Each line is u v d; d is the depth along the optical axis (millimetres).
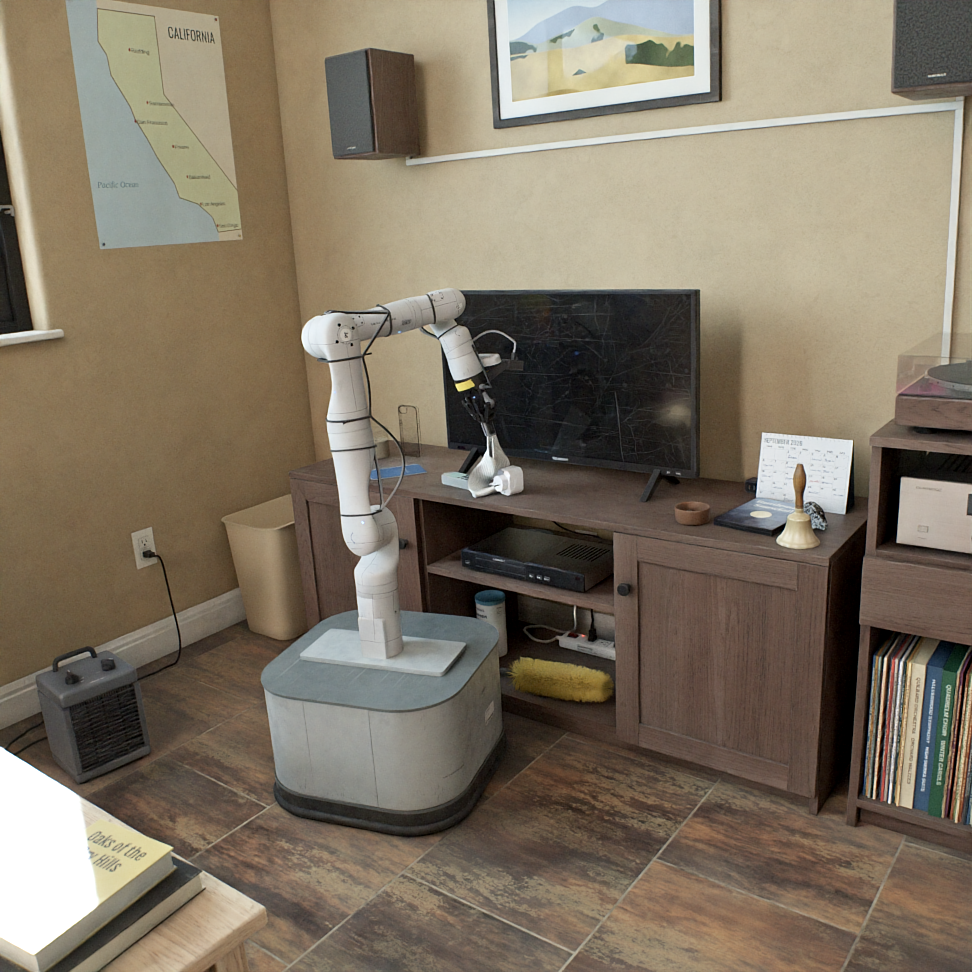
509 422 2403
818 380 2146
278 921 1690
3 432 2364
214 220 2805
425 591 2425
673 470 2154
